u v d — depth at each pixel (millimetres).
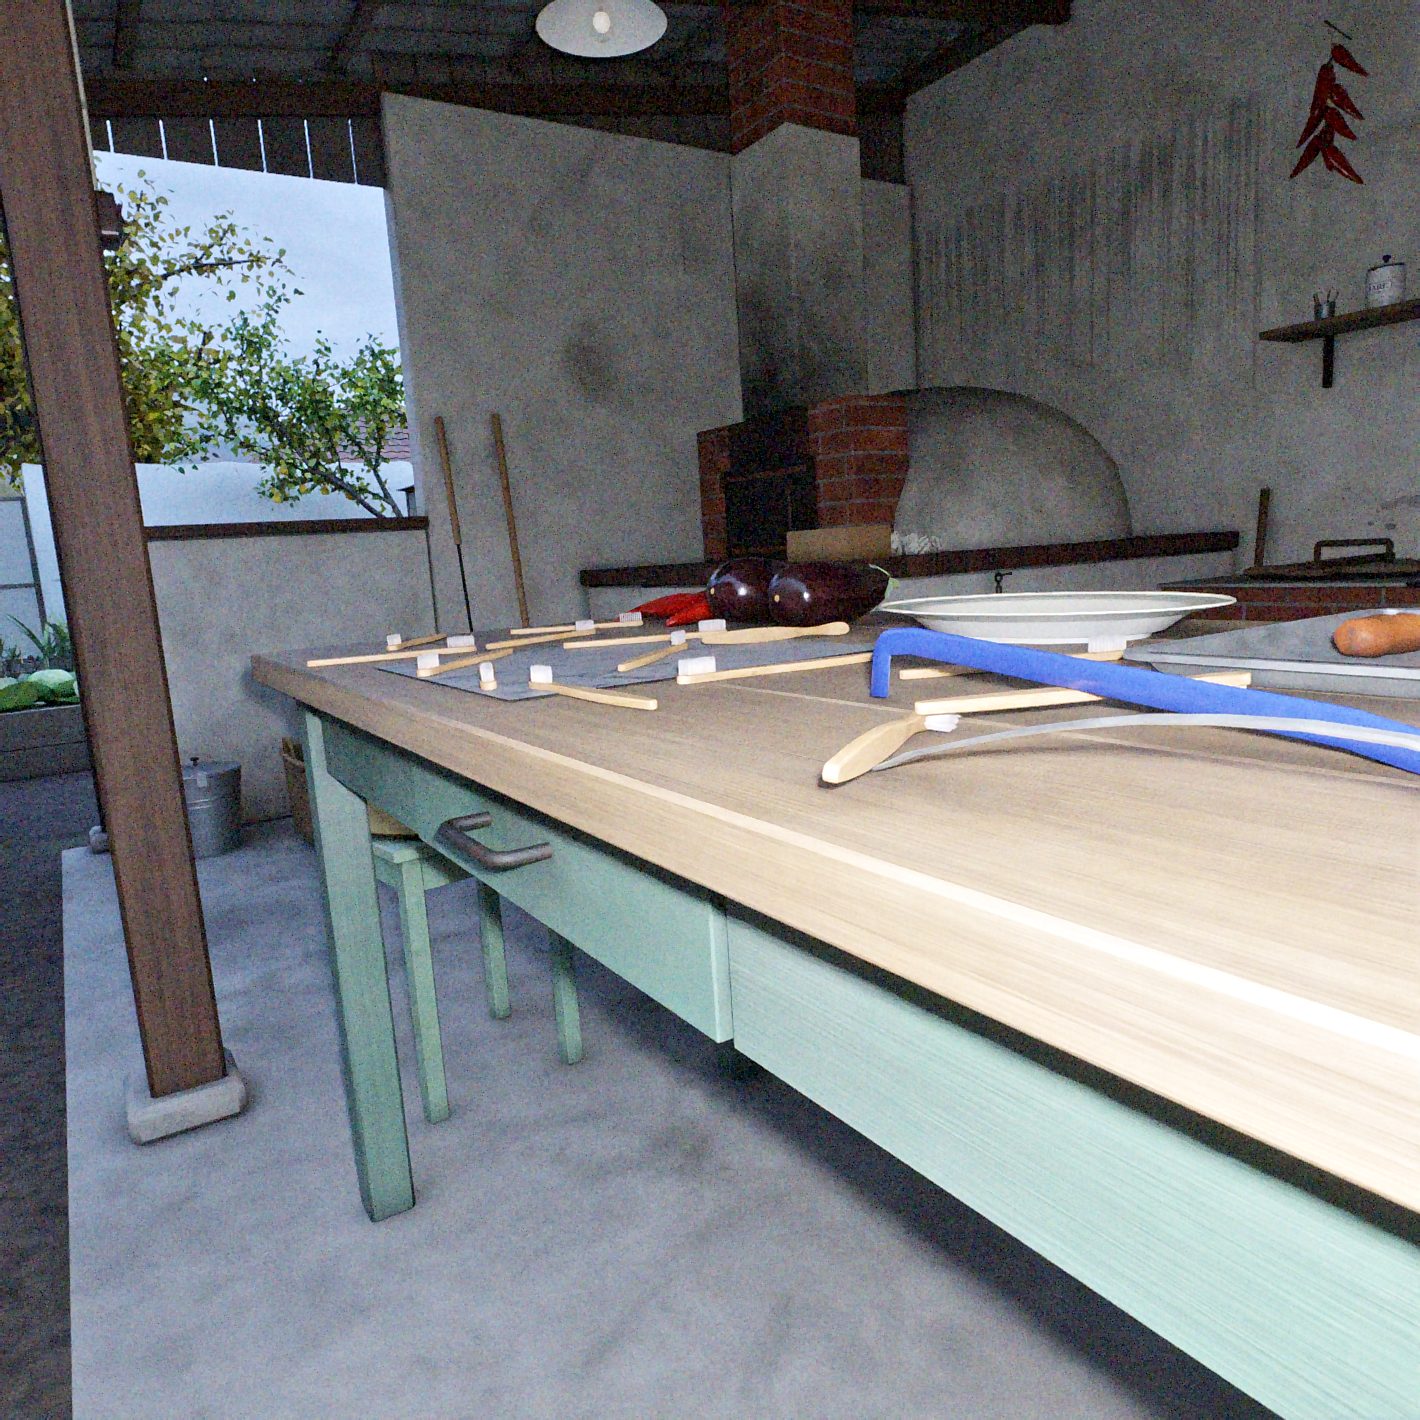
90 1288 1264
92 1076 1812
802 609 1074
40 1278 1291
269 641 3556
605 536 4202
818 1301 1167
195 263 11815
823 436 3324
